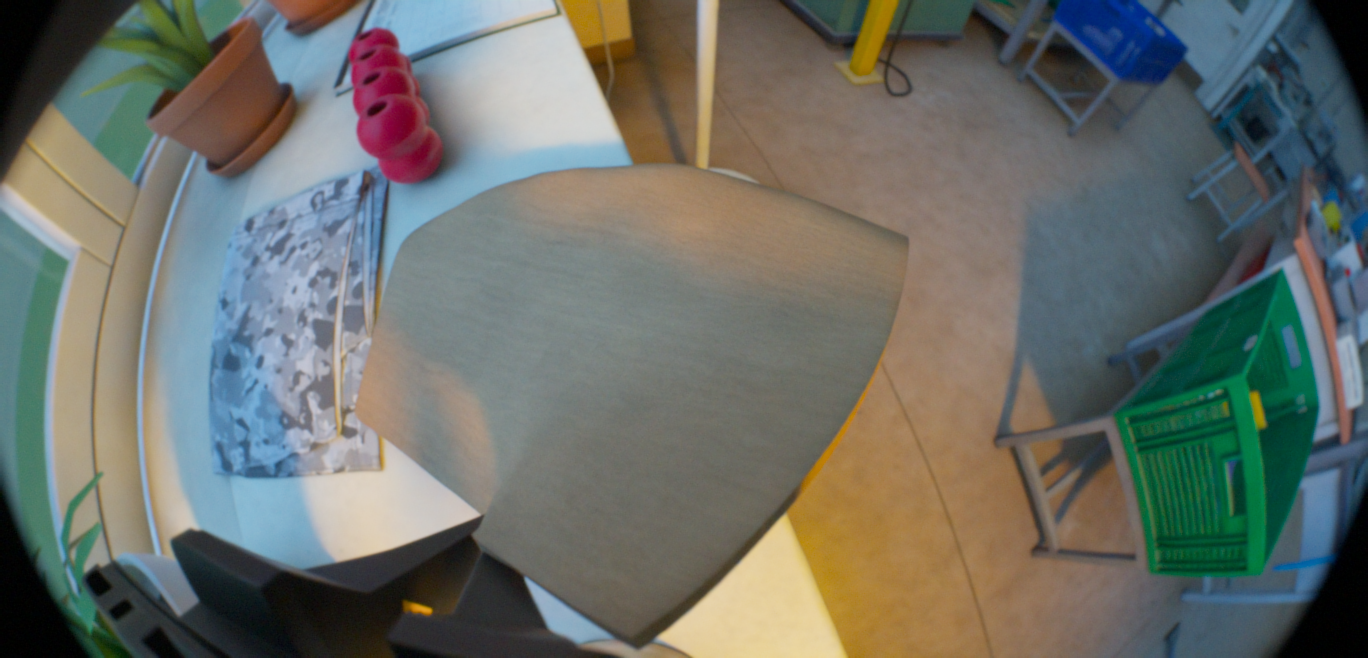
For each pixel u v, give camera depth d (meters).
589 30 1.269
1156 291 1.060
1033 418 0.917
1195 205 1.261
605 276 0.165
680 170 0.200
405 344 0.183
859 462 0.900
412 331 0.183
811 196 1.175
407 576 0.064
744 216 0.179
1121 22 0.809
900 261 0.161
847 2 1.228
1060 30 1.107
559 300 0.165
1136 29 0.765
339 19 0.377
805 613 0.155
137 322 0.198
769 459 0.087
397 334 0.186
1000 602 0.726
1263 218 1.315
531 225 0.184
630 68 1.404
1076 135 1.358
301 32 0.365
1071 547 0.759
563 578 0.064
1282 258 0.360
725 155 1.232
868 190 1.187
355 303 0.207
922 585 0.771
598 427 0.113
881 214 1.154
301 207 0.230
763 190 0.198
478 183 0.245
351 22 0.366
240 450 0.171
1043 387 0.949
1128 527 0.750
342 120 0.281
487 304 0.175
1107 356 0.973
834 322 0.130
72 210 0.109
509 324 0.168
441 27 0.315
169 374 0.192
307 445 0.177
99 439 0.115
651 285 0.157
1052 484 0.769
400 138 0.201
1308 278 0.260
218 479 0.166
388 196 0.244
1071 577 0.721
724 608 0.157
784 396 0.105
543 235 0.181
